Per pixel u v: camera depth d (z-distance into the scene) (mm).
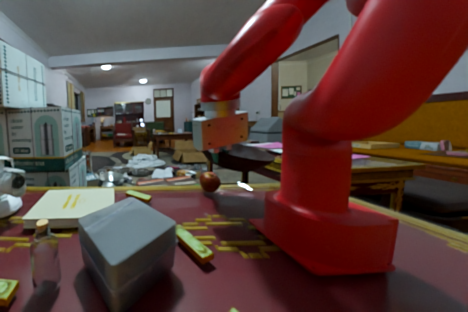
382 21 134
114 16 2571
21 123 708
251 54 237
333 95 161
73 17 2552
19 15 2431
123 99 7710
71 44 3427
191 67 5222
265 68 239
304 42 2652
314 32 2488
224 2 2309
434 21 113
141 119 7532
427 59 118
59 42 3318
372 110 141
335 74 161
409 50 123
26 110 702
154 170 2522
